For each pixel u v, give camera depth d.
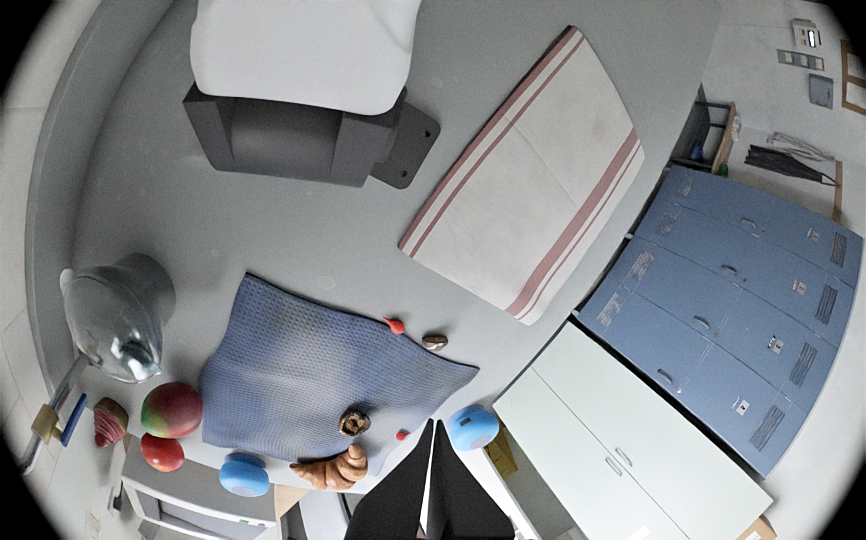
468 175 0.256
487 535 0.057
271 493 0.395
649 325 1.360
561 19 0.217
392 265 0.272
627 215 0.386
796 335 0.577
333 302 0.264
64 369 0.108
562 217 0.322
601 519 0.921
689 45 0.299
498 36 0.209
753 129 1.332
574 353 1.667
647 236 1.614
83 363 0.132
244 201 0.195
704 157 1.784
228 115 0.064
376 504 0.066
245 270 0.217
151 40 0.093
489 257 0.303
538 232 0.317
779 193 1.067
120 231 0.145
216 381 0.236
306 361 0.276
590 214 0.340
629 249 1.692
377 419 0.357
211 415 0.251
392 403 0.352
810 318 0.522
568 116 0.268
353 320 0.275
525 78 0.234
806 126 0.701
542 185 0.292
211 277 0.205
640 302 1.472
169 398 0.177
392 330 0.289
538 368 1.812
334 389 0.303
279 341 0.255
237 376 0.249
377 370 0.317
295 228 0.222
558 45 0.227
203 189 0.175
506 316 0.363
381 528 0.056
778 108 0.905
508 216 0.292
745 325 0.870
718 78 1.313
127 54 0.080
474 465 1.494
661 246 1.500
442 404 0.396
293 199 0.212
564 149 0.284
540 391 1.704
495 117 0.242
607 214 0.352
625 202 0.372
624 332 1.470
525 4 0.199
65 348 0.114
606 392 1.368
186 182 0.165
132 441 0.236
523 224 0.304
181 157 0.155
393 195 0.244
